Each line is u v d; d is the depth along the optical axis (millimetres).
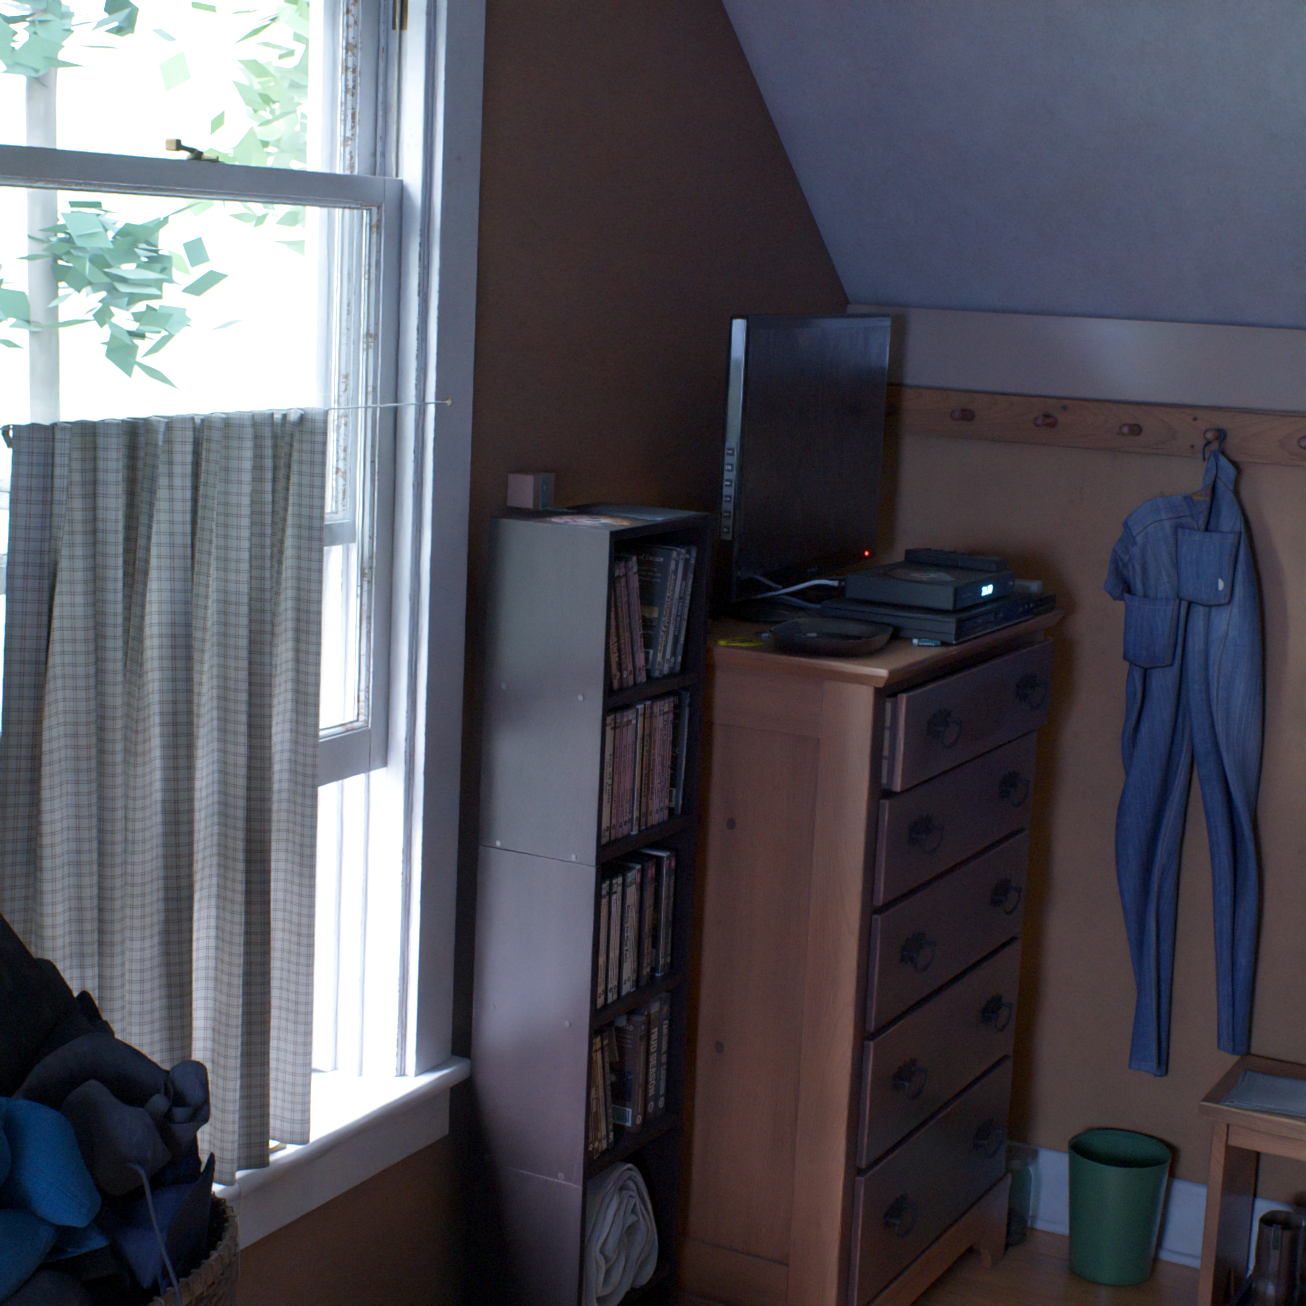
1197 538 3986
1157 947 4180
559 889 3253
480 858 3311
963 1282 4137
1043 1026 4357
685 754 3460
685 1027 3536
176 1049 2728
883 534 4386
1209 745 4048
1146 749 4098
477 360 3250
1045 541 4235
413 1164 3356
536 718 3236
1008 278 4131
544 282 3382
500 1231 3377
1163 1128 4270
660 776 3399
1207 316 4028
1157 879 4130
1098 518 4182
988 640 3714
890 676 3363
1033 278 4106
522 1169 3344
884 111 3870
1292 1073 4059
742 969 3563
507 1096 3341
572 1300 3331
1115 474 4157
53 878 2528
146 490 2592
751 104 3898
